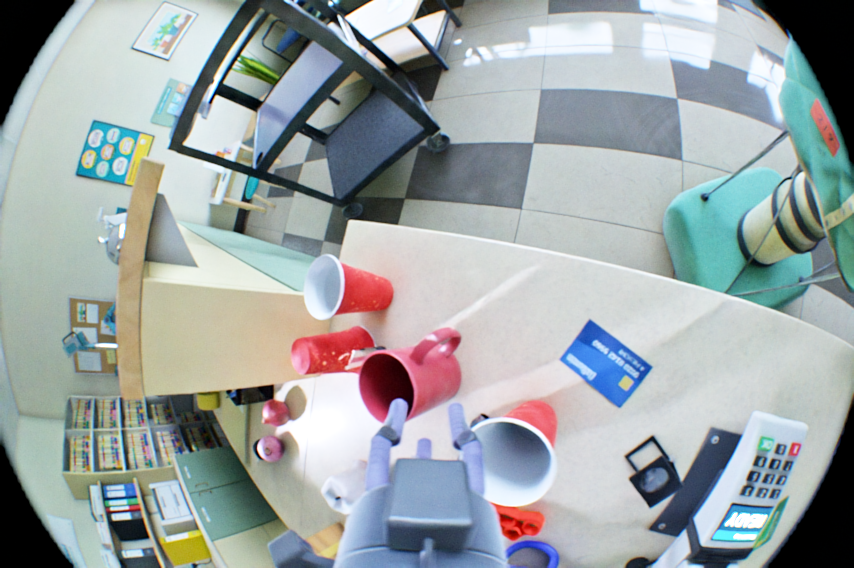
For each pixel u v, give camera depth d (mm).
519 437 270
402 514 76
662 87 684
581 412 244
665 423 191
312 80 827
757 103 404
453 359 326
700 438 163
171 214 319
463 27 1271
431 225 1273
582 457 234
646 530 168
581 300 259
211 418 2287
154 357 244
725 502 88
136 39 1021
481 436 221
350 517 107
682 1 490
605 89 832
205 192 2282
